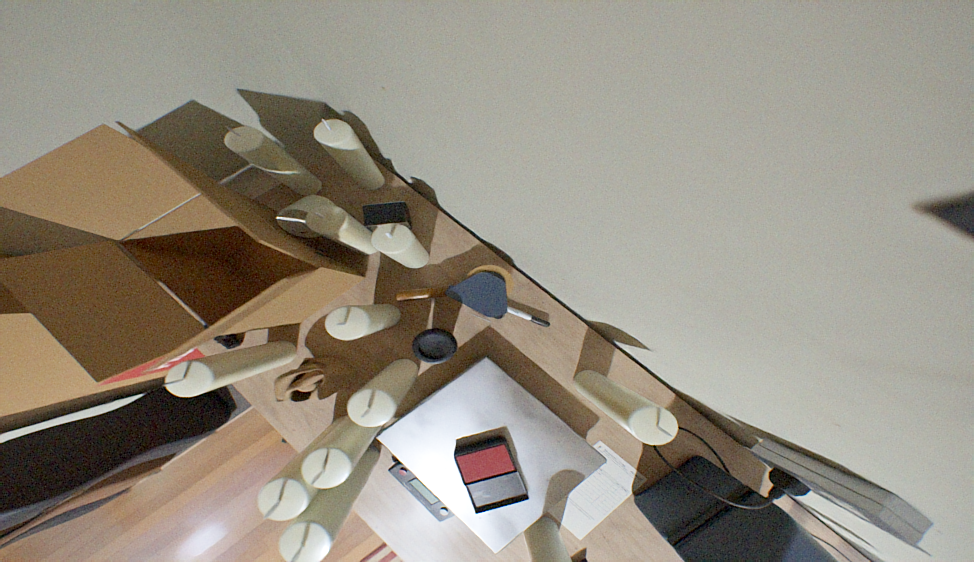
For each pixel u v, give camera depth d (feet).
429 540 1.307
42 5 0.768
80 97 0.962
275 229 1.123
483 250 1.613
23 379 1.388
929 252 0.293
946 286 0.307
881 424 0.574
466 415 1.280
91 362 0.829
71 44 0.854
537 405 1.289
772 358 0.645
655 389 1.450
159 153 0.800
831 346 0.492
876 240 0.317
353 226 1.190
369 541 3.642
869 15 0.205
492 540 1.175
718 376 0.945
